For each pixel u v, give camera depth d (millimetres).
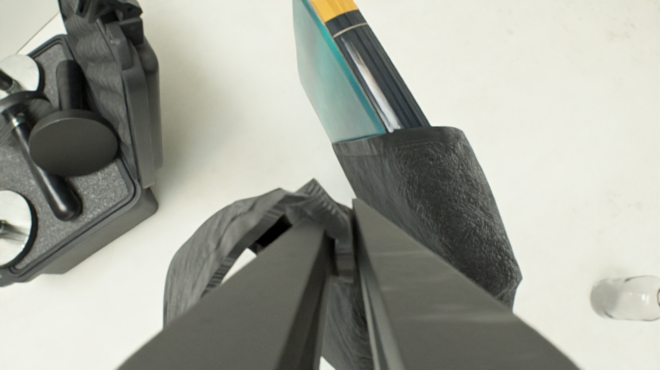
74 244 299
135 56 190
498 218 215
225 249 105
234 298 57
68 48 345
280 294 58
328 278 87
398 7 440
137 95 201
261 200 95
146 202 343
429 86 413
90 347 345
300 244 73
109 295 358
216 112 406
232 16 437
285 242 74
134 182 314
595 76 418
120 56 181
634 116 405
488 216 210
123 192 311
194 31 432
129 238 372
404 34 430
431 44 426
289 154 393
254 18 436
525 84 414
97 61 266
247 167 390
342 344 161
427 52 424
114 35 177
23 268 294
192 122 403
